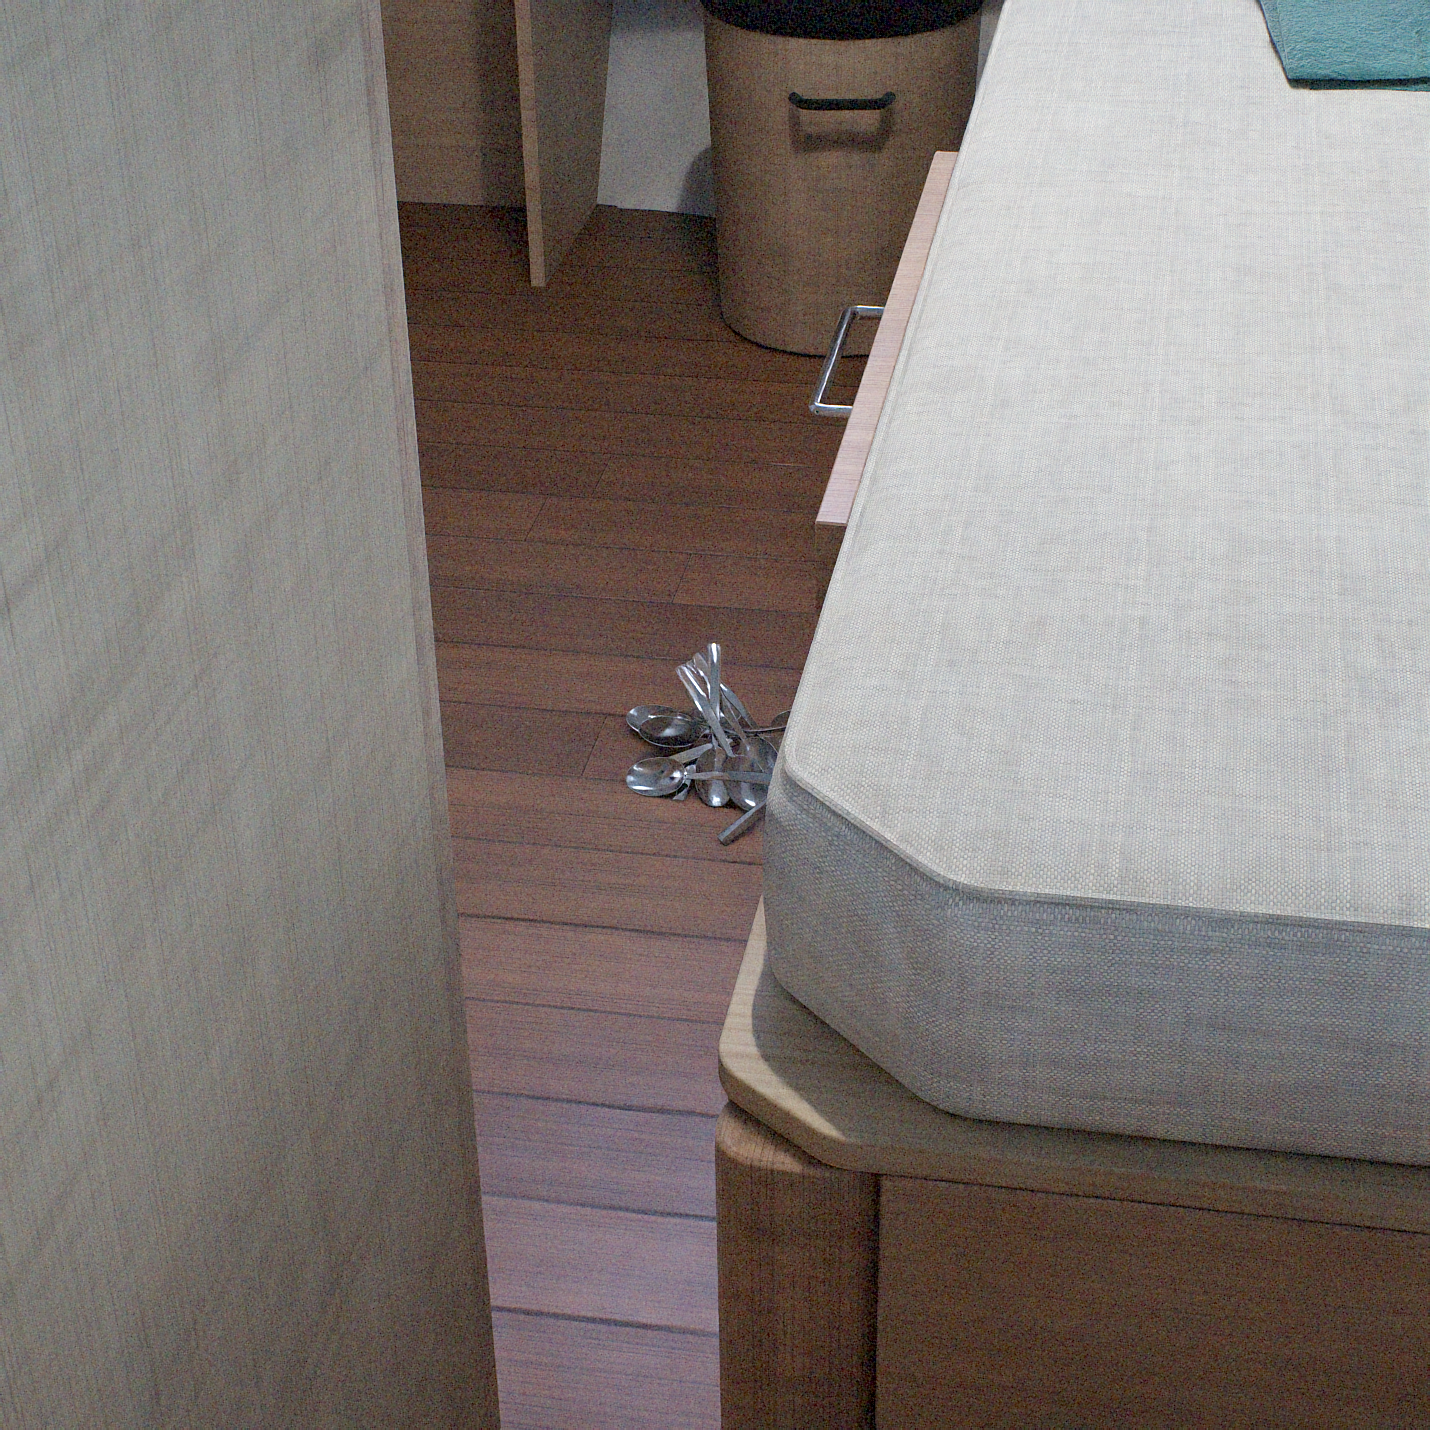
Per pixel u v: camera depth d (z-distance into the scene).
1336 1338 1.011
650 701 2.211
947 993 0.975
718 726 2.089
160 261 0.406
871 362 1.560
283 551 0.474
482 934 1.927
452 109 3.193
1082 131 1.653
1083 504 1.202
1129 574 1.140
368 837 0.541
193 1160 0.453
